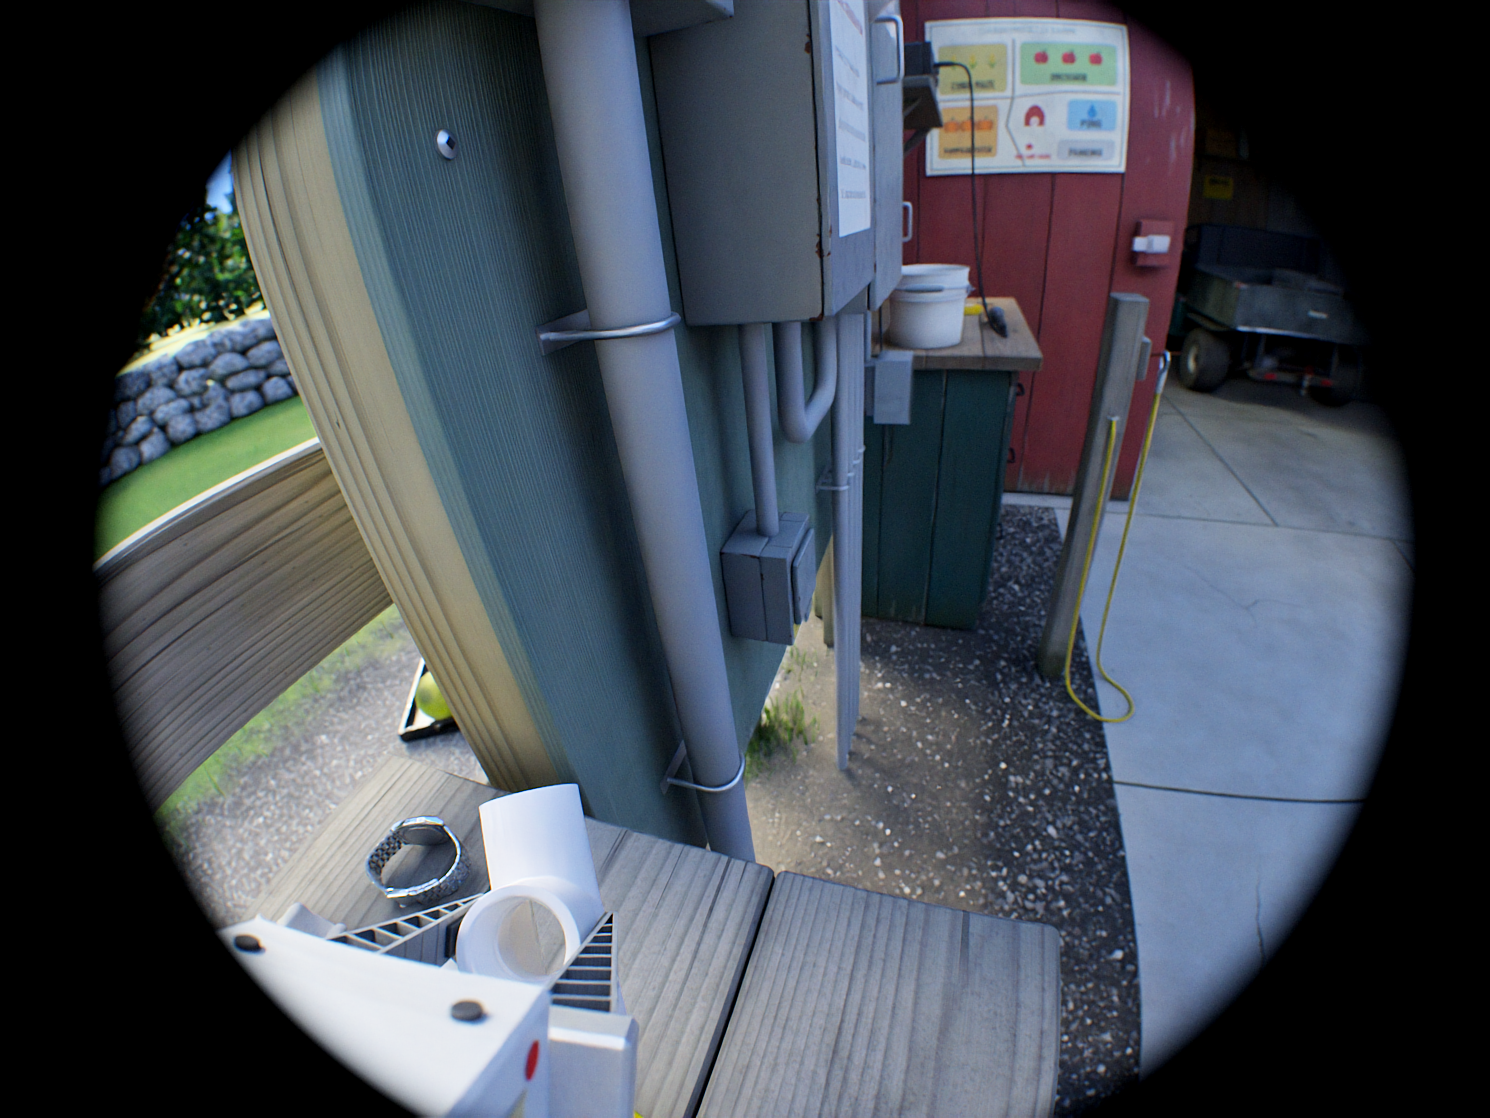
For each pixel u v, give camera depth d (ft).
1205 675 5.148
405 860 1.126
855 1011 0.845
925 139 6.597
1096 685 5.228
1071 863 3.834
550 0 0.741
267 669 1.110
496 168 0.865
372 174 0.664
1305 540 6.862
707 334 1.723
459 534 0.952
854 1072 0.768
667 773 1.725
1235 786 4.103
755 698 2.582
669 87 1.257
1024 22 5.533
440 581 1.068
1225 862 3.600
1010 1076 0.730
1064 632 5.103
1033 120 6.091
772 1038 0.821
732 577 2.022
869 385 4.188
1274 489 8.107
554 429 1.094
